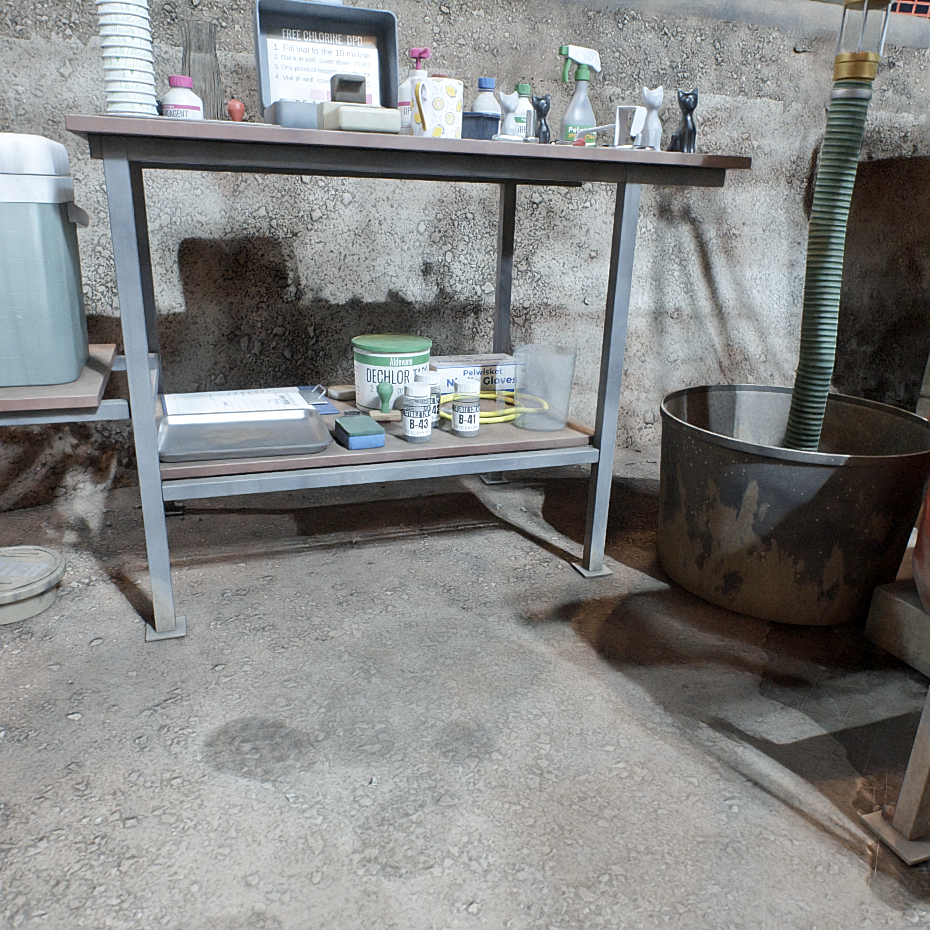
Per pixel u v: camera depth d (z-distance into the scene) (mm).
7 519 1643
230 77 2045
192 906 775
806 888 821
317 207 2168
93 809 889
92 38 1900
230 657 1187
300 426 1410
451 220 2259
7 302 1069
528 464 1370
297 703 1087
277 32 1514
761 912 791
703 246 2539
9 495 1689
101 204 2019
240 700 1088
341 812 899
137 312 1074
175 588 1385
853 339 2694
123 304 1065
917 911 798
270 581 1421
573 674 1175
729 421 1668
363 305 2148
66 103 1928
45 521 1641
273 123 1328
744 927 774
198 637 1237
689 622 1333
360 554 1540
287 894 792
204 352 2022
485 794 934
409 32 2155
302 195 2171
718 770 987
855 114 1322
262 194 2144
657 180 1279
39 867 811
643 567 1531
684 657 1230
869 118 2747
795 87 2599
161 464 1204
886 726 1083
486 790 941
